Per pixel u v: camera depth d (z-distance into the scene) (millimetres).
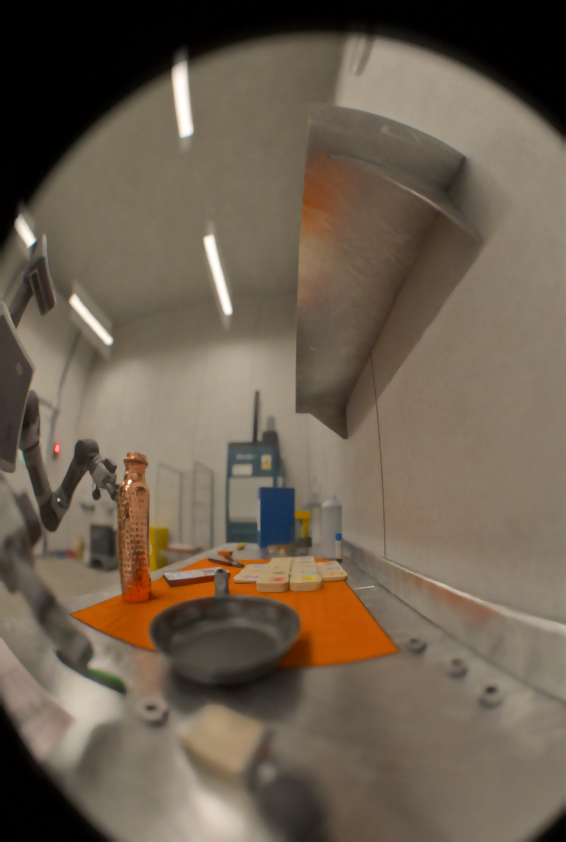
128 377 3822
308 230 286
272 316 4438
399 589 404
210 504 3763
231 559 779
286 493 1297
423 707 133
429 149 120
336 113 92
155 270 3000
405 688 164
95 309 3000
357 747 106
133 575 309
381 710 142
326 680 192
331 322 520
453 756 75
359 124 107
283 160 1718
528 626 121
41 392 2001
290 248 3396
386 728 120
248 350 4253
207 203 2130
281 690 175
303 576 541
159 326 4083
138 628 226
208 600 309
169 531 3580
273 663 186
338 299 448
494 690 115
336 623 326
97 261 1960
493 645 159
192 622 268
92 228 1245
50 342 1949
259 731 98
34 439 269
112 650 154
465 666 160
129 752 53
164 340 4053
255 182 2011
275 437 3712
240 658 216
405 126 96
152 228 2103
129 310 3639
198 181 1679
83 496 3297
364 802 60
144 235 2144
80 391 3396
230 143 1239
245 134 1162
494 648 157
